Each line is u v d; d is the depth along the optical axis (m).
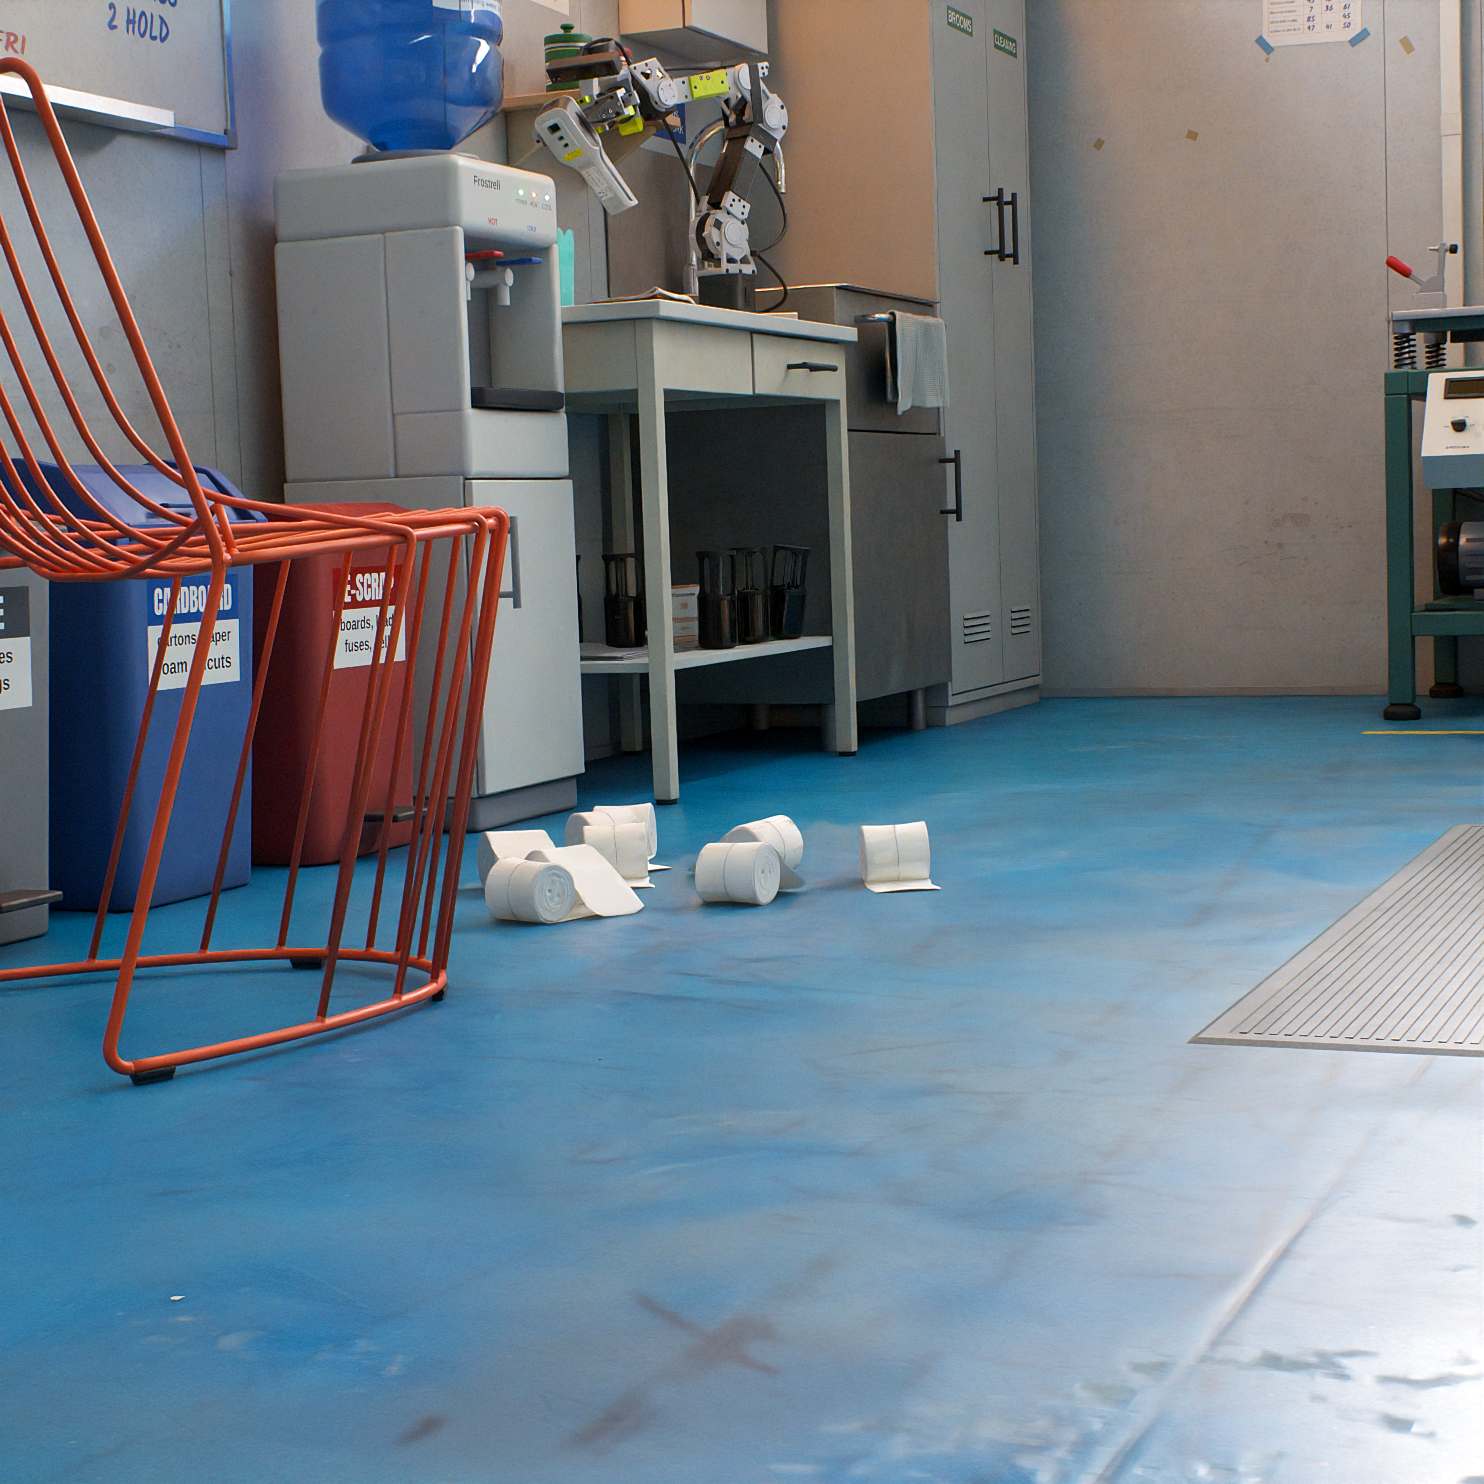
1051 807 3.735
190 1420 1.265
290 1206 1.663
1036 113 5.818
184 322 3.616
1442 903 2.701
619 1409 1.259
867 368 4.791
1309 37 5.563
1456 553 5.136
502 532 2.387
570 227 4.680
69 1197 1.706
